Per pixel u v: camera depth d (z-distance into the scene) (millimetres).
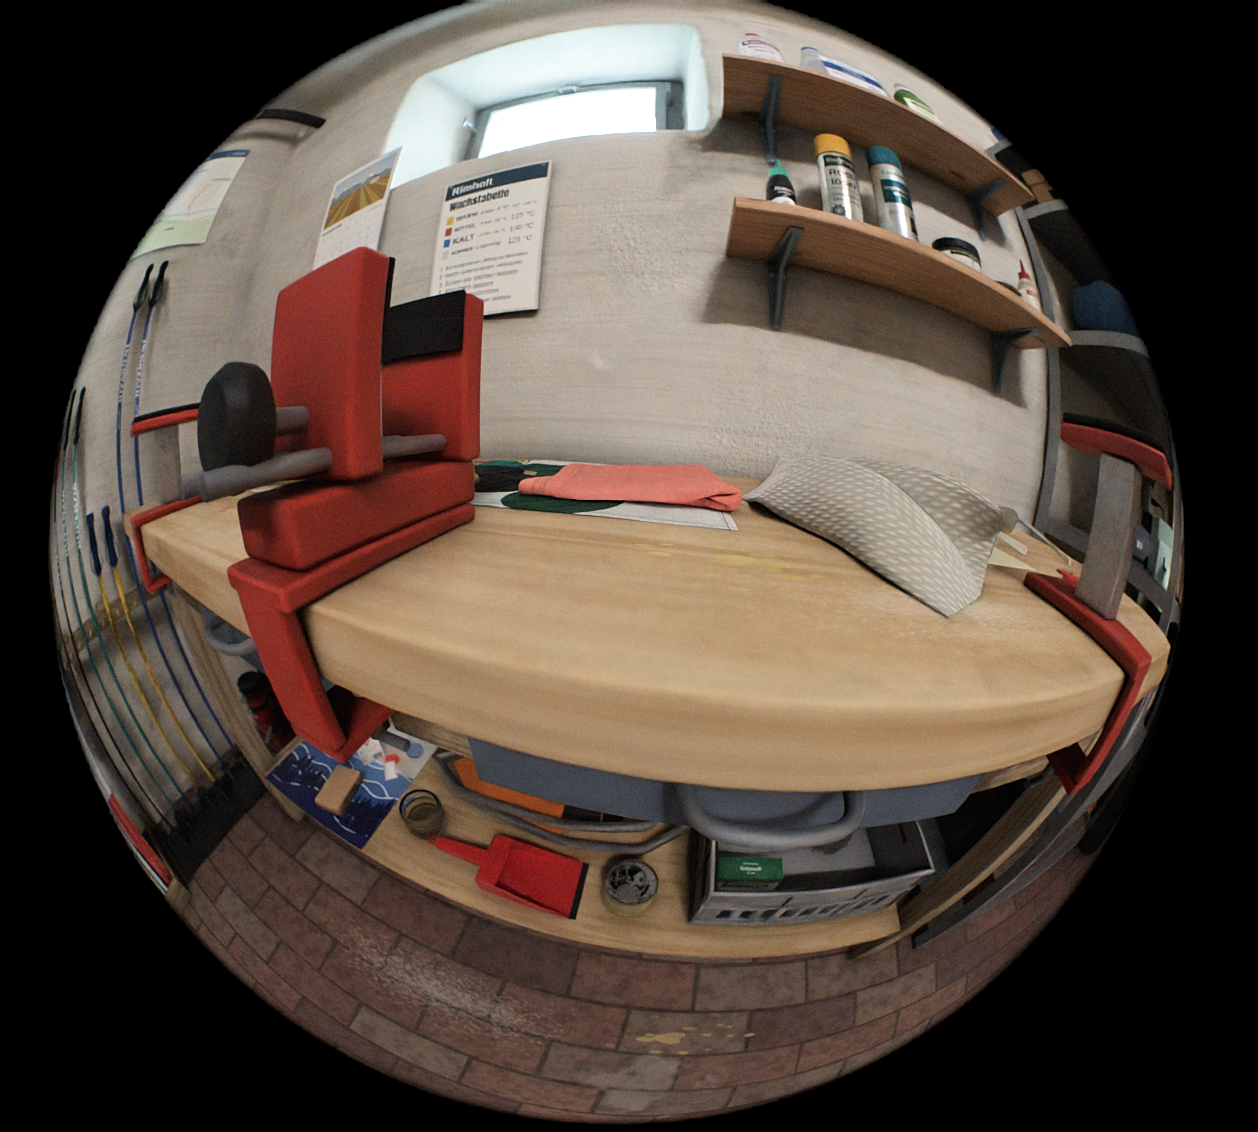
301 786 552
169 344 377
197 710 607
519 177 423
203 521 209
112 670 235
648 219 436
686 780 101
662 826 632
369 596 125
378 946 378
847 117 217
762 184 379
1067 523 404
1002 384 383
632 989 399
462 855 490
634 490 287
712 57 243
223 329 570
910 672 94
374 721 155
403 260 515
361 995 225
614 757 103
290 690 120
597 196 437
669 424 544
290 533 104
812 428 503
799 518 256
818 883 459
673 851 576
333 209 467
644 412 546
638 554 187
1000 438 419
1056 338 217
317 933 331
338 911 419
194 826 355
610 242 459
